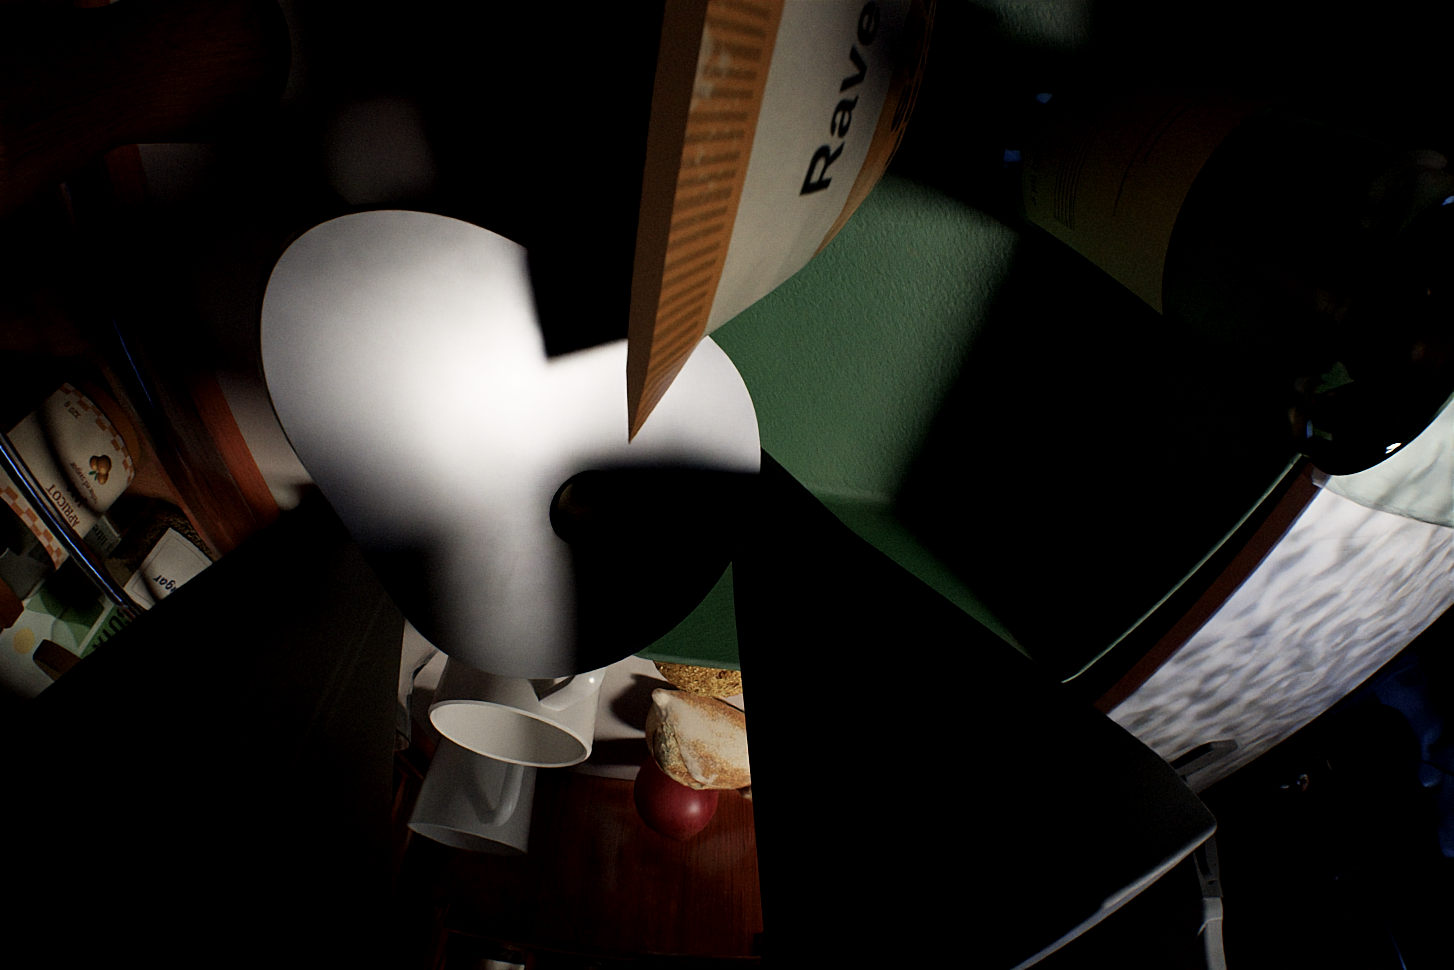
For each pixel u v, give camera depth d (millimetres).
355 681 55
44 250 134
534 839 448
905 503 221
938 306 163
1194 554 124
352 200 148
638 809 391
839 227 67
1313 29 66
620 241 159
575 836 457
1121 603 150
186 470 174
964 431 196
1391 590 217
